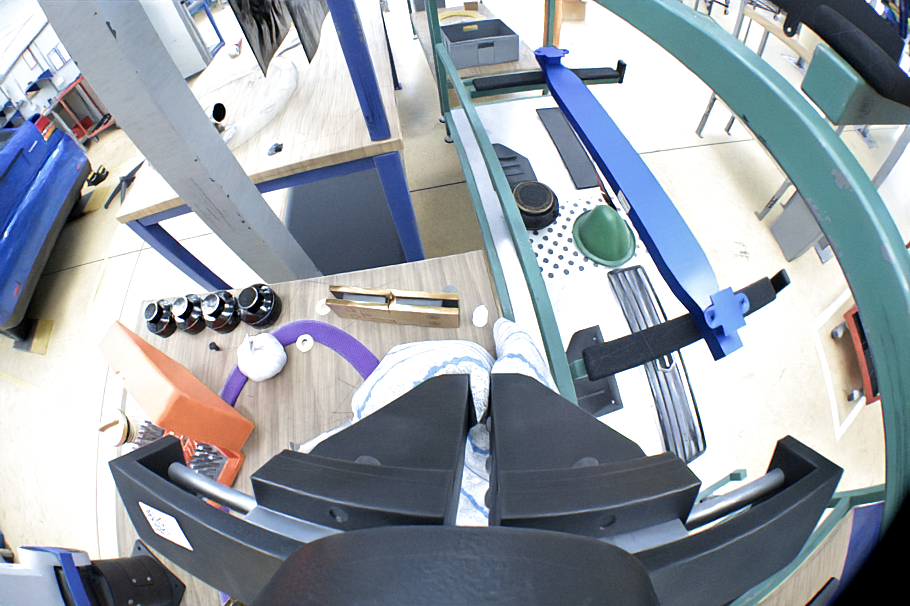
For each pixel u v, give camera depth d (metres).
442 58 1.181
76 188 1.805
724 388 0.722
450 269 0.347
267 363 0.285
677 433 0.588
